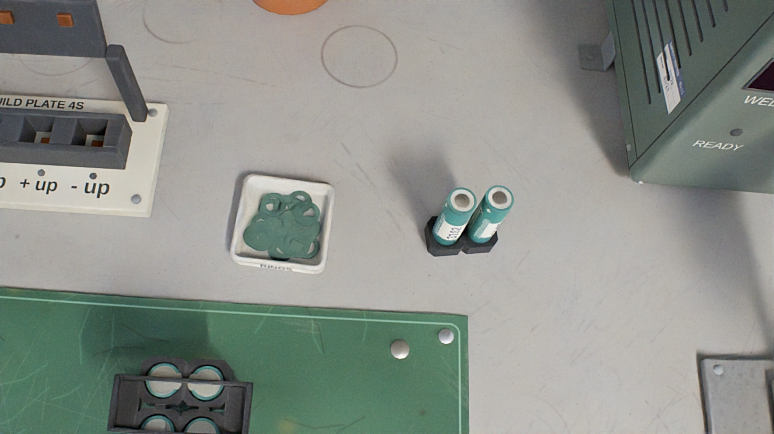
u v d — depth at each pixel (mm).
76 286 423
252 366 415
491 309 448
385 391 418
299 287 440
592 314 454
